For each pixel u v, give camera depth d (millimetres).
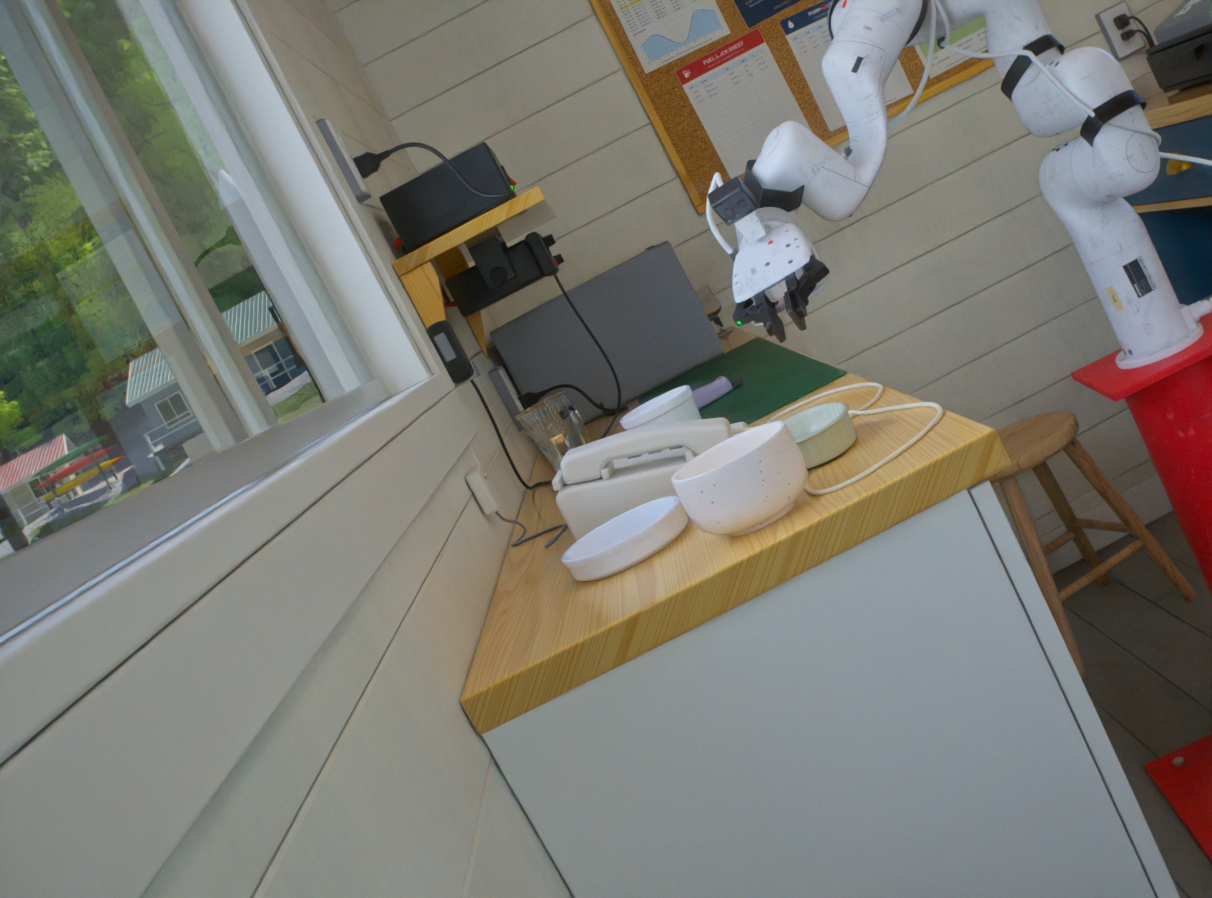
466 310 2121
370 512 1029
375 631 926
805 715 1058
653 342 2507
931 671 1056
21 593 552
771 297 1474
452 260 2147
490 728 1043
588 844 1067
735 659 1051
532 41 2953
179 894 495
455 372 1827
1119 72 1626
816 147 1564
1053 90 1644
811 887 1077
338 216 1685
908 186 3015
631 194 3002
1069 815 1075
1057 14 2973
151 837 474
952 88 2989
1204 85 2578
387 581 1024
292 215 1678
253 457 955
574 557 1261
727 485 1060
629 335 2504
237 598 675
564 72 2964
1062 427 2596
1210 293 3041
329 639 822
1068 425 2590
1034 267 3045
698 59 2952
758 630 1048
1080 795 1073
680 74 2956
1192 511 1763
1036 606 1055
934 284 3044
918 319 3053
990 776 1069
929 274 3041
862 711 1059
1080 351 3072
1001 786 1070
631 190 3001
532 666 1037
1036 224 3032
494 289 2118
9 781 407
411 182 1922
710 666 1051
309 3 2536
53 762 437
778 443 1072
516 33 2950
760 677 1053
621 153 2990
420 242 1934
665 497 1269
